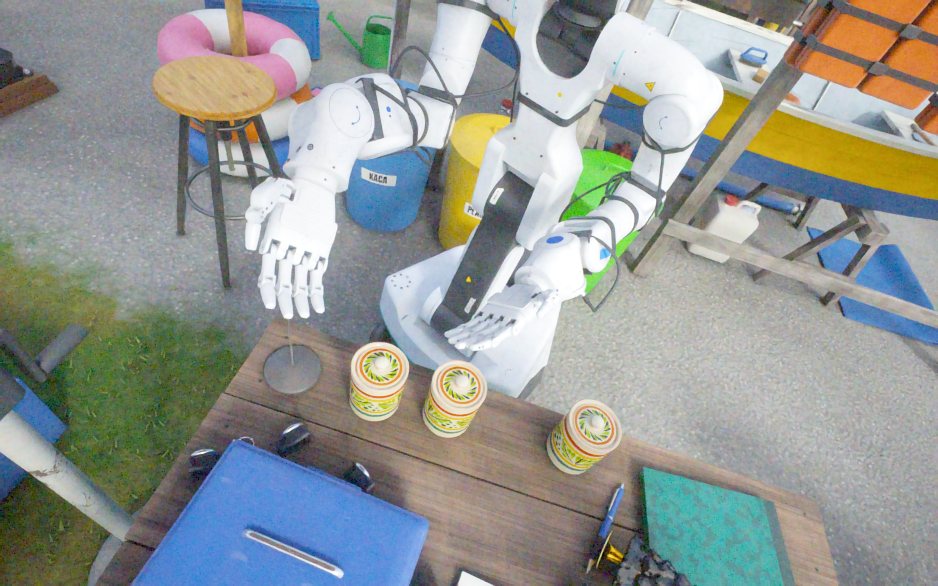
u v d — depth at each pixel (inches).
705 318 90.28
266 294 19.79
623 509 26.68
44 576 45.36
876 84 53.27
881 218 134.01
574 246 29.46
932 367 96.57
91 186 76.69
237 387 26.07
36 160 77.51
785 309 97.65
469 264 50.74
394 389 24.03
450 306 54.30
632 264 94.96
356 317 72.30
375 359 24.45
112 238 71.31
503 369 54.52
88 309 63.35
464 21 35.10
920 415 86.86
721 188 122.16
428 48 136.93
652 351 81.78
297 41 80.68
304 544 19.30
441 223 84.42
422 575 22.40
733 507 27.53
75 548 47.22
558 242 29.92
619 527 26.00
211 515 19.20
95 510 30.54
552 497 26.19
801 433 77.77
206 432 24.24
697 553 25.33
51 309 62.19
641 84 30.94
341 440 25.55
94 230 71.48
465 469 26.07
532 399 70.20
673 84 29.82
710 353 84.67
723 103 75.51
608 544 23.81
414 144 27.01
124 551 20.43
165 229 74.62
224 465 20.50
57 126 83.46
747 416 77.45
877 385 89.36
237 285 71.08
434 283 60.45
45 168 76.88
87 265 67.48
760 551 26.20
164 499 21.97
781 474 71.81
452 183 75.41
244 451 21.04
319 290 22.31
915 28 48.80
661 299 90.86
